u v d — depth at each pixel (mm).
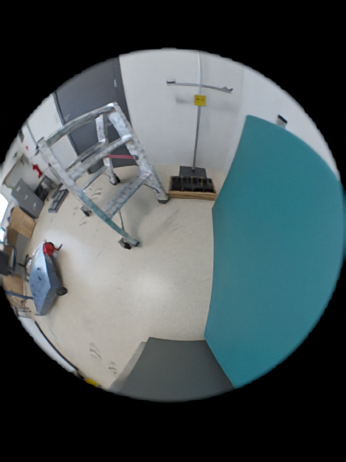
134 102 410
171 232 700
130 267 602
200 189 761
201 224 717
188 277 562
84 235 720
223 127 563
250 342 79
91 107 318
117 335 361
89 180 619
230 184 423
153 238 687
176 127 667
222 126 557
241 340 112
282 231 133
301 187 69
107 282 551
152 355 202
